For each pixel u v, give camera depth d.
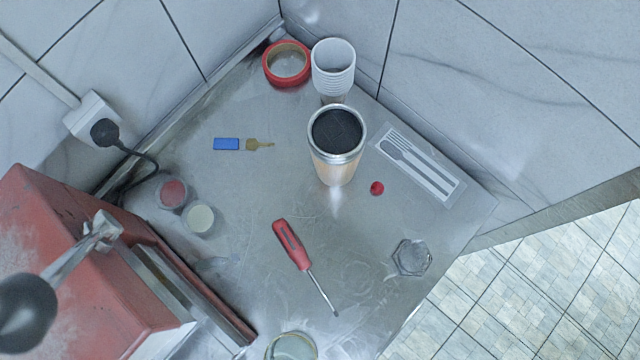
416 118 0.745
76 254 0.258
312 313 0.656
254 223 0.695
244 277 0.671
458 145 0.708
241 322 0.625
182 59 0.657
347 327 0.650
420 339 1.487
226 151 0.729
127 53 0.546
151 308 0.374
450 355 1.470
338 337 0.646
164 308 0.404
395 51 0.621
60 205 0.390
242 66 0.753
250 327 0.650
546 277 1.542
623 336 1.470
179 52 0.638
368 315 0.655
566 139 0.485
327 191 0.709
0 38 0.356
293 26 0.804
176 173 0.718
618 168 0.446
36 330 0.152
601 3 0.309
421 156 0.722
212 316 0.559
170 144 0.733
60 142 0.548
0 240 0.351
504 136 0.584
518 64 0.451
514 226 0.782
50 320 0.164
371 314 0.655
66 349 0.325
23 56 0.396
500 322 1.499
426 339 1.487
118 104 0.603
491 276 1.546
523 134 0.546
